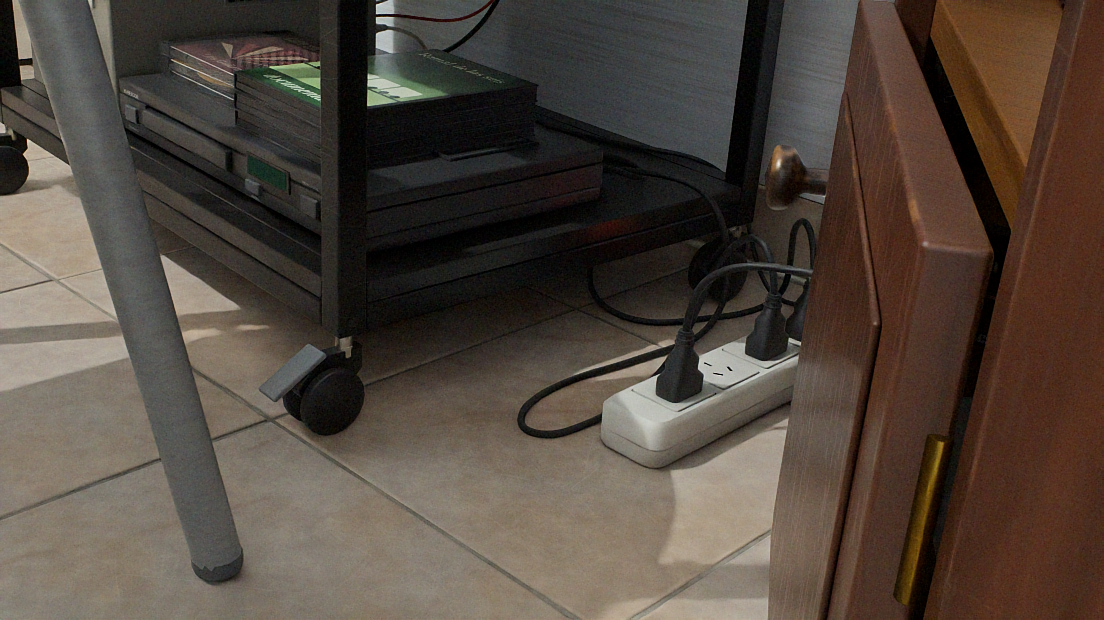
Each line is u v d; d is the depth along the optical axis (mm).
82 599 680
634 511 795
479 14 1399
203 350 959
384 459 831
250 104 943
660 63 1239
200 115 987
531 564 735
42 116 1140
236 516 760
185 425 644
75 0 531
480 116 957
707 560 751
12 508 753
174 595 688
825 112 1123
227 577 700
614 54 1277
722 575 738
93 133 556
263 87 926
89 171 565
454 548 745
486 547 748
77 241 1141
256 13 1147
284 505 774
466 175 897
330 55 765
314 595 696
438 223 894
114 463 805
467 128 951
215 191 977
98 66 548
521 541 756
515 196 935
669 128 1251
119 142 567
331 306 832
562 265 958
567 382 943
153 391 630
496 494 802
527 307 1075
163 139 1037
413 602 696
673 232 1035
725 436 892
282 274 875
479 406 907
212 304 1036
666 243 1034
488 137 968
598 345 1015
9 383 892
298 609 684
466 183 898
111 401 878
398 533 755
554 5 1318
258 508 770
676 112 1240
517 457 845
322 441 847
